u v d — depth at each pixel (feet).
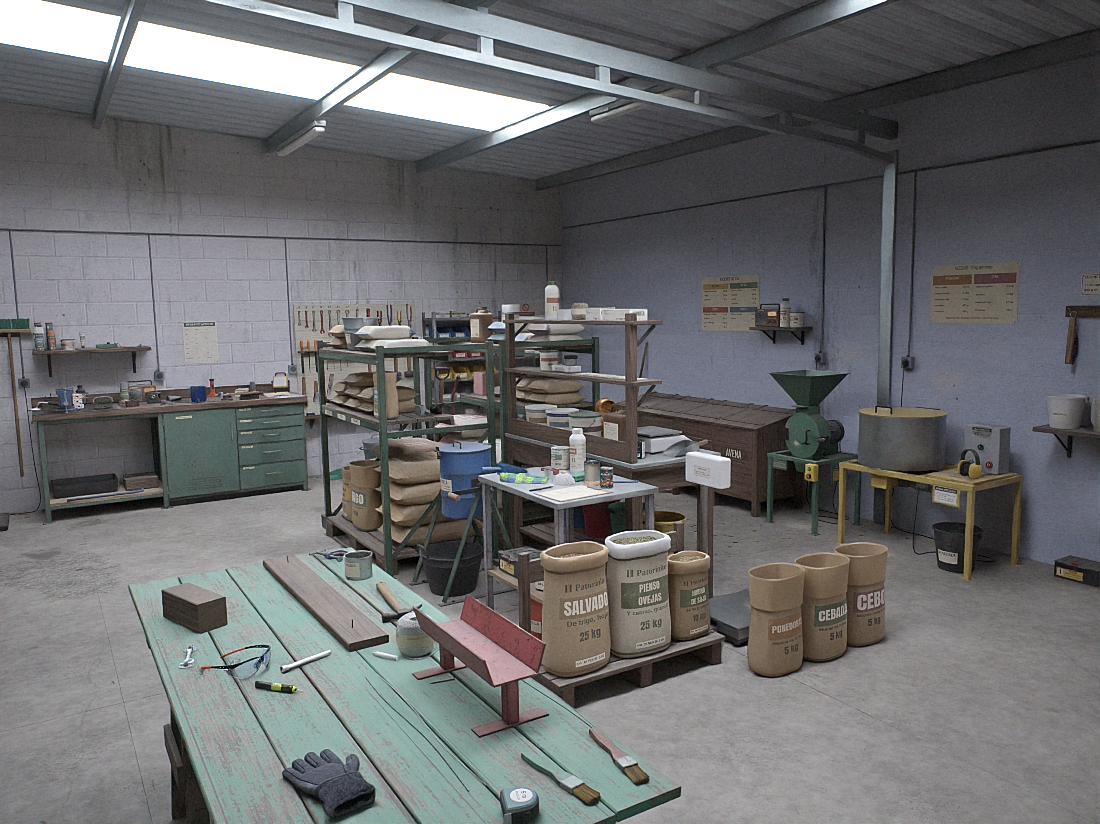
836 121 18.590
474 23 13.761
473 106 21.652
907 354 19.881
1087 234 16.387
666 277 27.297
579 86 15.025
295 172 26.848
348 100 19.874
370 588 9.203
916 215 19.489
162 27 16.685
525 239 31.578
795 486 22.402
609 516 17.327
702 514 13.632
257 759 5.730
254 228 26.336
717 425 22.693
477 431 21.013
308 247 27.288
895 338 20.220
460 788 5.344
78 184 23.689
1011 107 17.443
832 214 21.513
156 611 8.602
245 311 26.424
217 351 26.071
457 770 5.553
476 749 5.813
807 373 21.275
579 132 23.990
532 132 22.404
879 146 20.182
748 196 23.943
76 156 23.599
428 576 16.254
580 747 5.817
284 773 5.464
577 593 11.454
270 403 25.019
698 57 16.742
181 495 23.963
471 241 30.390
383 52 17.485
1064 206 16.708
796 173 22.402
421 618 6.884
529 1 14.634
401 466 17.658
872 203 20.474
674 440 15.588
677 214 26.598
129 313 24.682
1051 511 17.391
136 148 24.377
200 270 25.608
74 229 23.740
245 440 24.814
